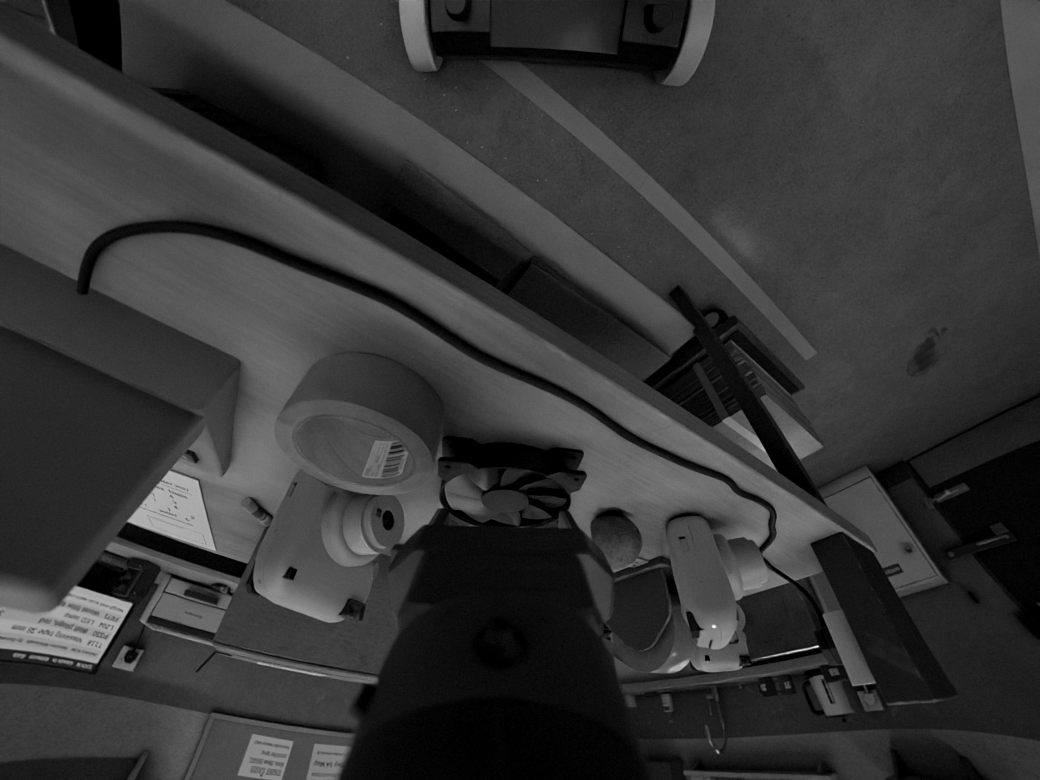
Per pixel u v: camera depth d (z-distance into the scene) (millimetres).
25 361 154
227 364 226
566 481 279
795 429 952
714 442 287
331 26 676
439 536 180
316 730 1472
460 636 94
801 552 452
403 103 791
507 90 769
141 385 184
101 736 1066
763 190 884
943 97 671
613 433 274
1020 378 1282
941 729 1183
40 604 109
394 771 59
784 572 512
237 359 233
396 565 170
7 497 116
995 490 1353
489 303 204
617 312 932
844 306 1110
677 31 528
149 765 1092
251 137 580
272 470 337
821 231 944
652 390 273
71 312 178
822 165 822
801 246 981
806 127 766
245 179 153
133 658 1222
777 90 721
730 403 943
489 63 731
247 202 160
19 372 148
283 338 220
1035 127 690
